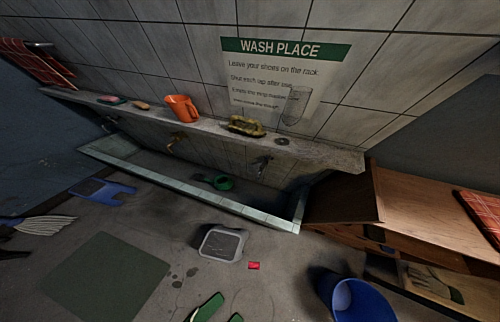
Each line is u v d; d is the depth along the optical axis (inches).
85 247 34.35
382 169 18.31
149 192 46.29
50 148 35.56
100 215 40.35
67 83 24.07
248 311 27.63
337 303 28.72
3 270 30.98
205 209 42.61
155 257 33.40
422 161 16.05
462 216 13.90
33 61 21.94
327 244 36.67
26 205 36.42
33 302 27.64
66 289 28.91
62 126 35.65
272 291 29.83
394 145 15.49
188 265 32.61
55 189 39.95
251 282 30.78
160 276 30.87
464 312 23.17
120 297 28.31
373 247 26.27
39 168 35.48
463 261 18.11
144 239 36.23
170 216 40.75
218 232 30.37
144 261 32.68
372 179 15.17
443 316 27.94
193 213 41.60
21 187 34.32
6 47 20.94
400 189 16.06
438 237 12.39
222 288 29.93
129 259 32.86
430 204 14.77
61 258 32.84
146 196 45.19
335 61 10.41
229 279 31.03
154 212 41.46
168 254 34.04
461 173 15.63
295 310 27.92
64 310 27.00
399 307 28.67
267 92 14.74
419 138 13.79
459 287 25.44
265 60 12.05
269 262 33.49
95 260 32.53
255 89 14.93
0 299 27.80
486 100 9.72
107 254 33.43
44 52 20.70
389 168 18.92
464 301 23.80
